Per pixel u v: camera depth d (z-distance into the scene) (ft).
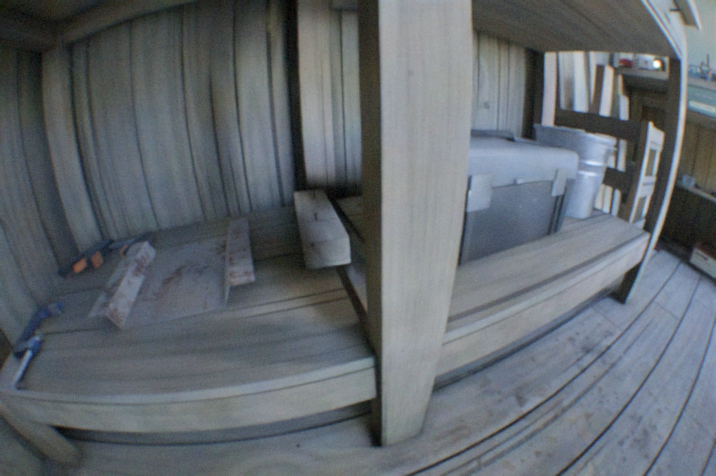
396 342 0.820
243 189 2.164
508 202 1.311
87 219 1.496
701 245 2.297
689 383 1.007
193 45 1.492
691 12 0.575
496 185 1.218
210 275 1.298
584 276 1.268
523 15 1.397
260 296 1.163
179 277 1.270
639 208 2.556
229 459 1.058
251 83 1.817
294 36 1.753
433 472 1.058
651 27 0.777
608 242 1.549
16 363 0.461
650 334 1.592
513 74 2.527
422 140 0.568
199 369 0.771
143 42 1.289
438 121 0.561
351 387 0.910
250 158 2.078
